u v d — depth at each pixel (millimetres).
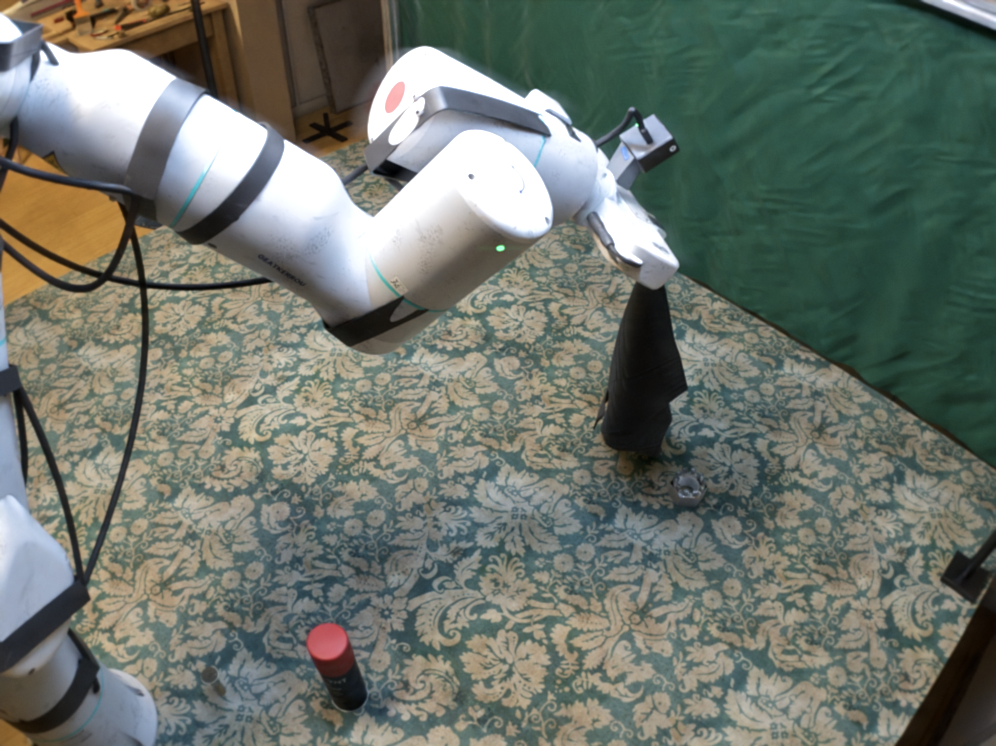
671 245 1388
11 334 1301
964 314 983
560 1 1286
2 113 414
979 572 894
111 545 968
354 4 3702
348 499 1031
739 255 1275
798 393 1168
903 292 1053
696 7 1086
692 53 1140
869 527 976
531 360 1230
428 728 797
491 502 1027
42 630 502
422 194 547
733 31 1056
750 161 1162
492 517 1009
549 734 790
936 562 926
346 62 3816
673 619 891
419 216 550
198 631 879
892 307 1084
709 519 998
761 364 1218
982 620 1738
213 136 506
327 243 567
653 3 1142
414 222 554
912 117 905
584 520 1003
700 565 946
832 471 1051
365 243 598
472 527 997
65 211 3311
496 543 979
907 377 1125
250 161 522
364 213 623
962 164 878
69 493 1031
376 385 1192
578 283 1377
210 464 1076
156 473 1062
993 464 1041
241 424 1133
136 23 2923
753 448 1087
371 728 796
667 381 909
